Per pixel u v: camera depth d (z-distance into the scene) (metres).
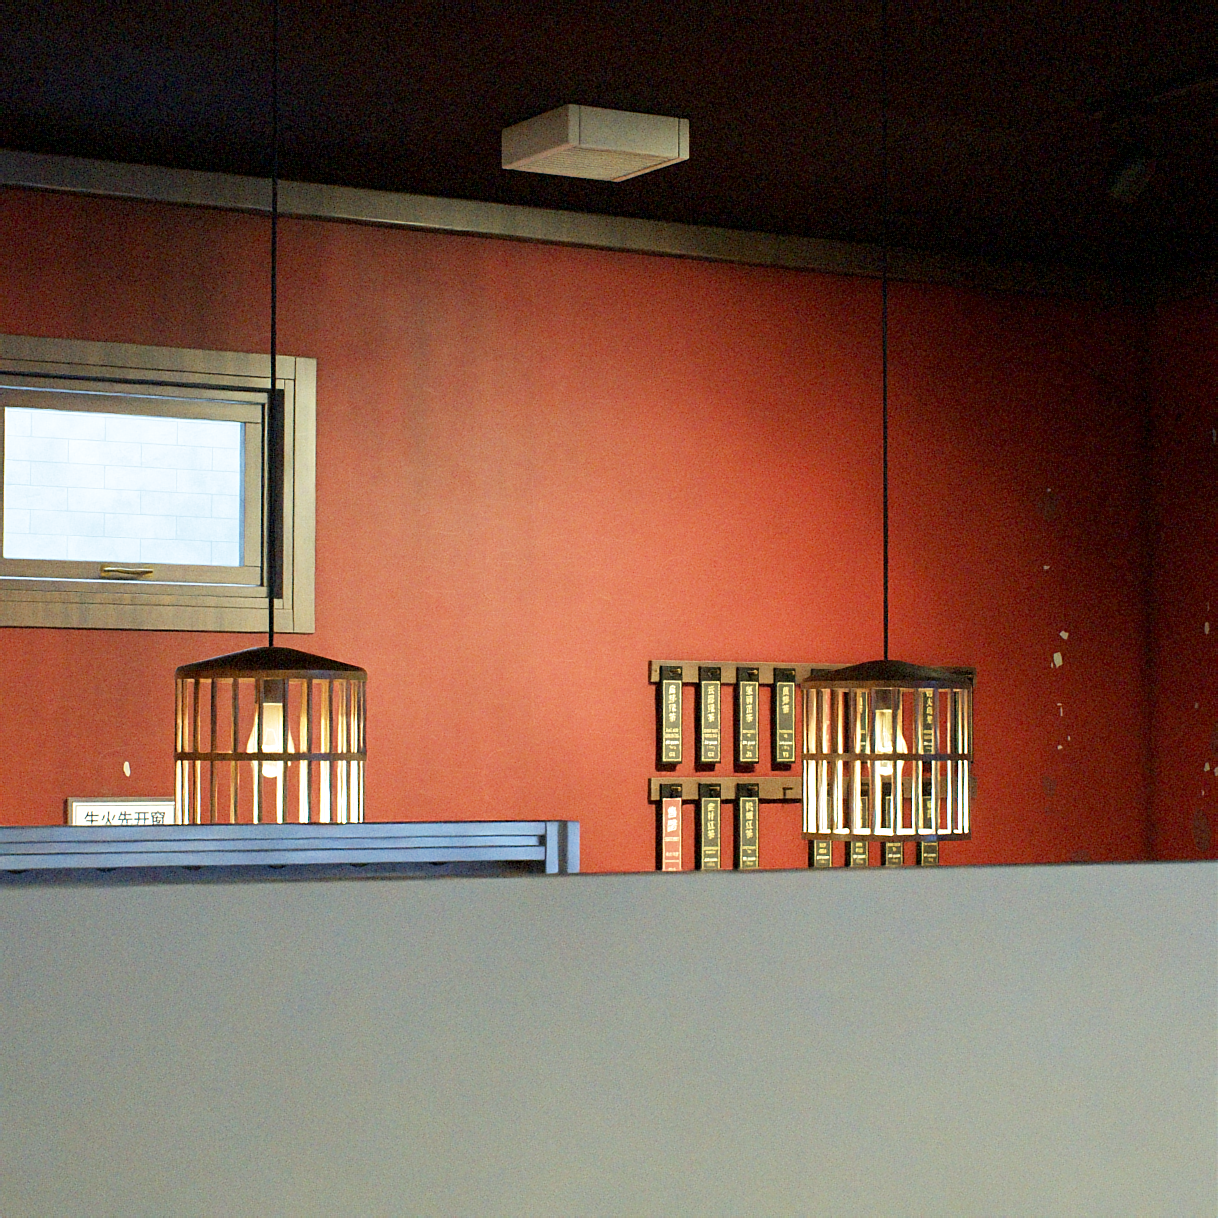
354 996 1.568
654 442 5.936
